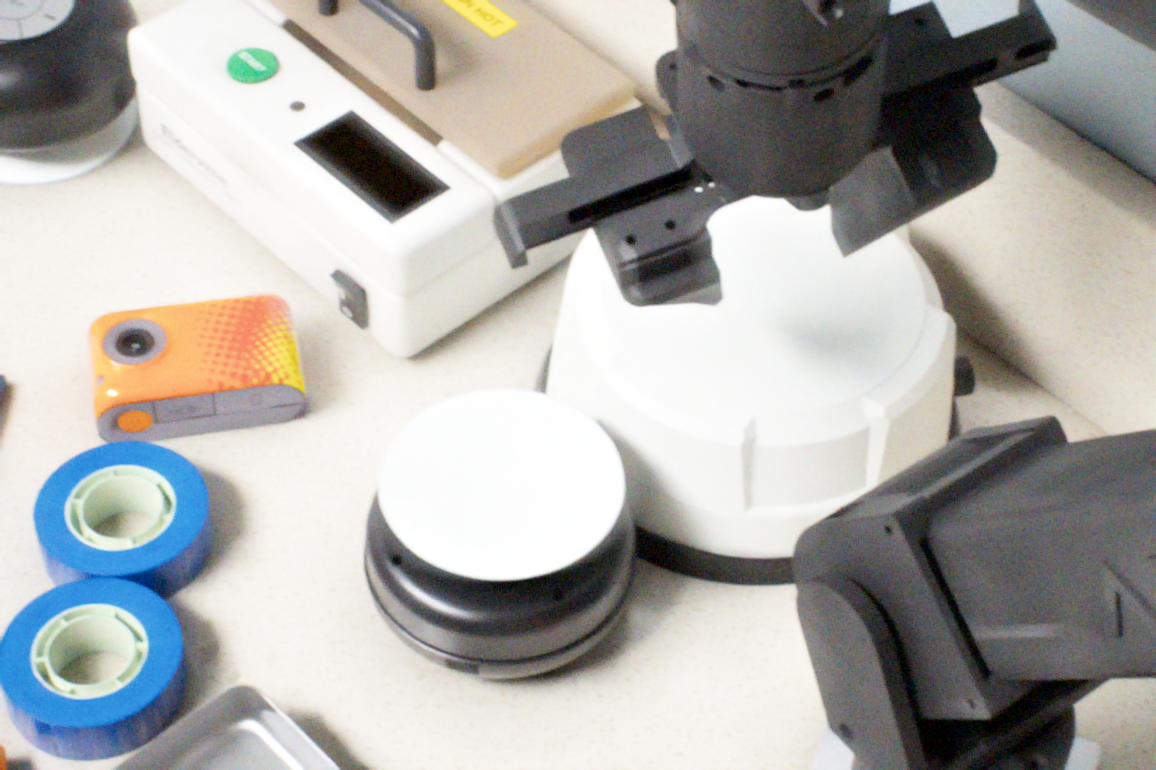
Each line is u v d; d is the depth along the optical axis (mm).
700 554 764
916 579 587
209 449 797
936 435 779
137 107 917
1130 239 764
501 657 713
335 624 749
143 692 704
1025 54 664
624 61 930
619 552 724
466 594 708
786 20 552
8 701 704
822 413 739
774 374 748
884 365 753
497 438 733
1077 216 777
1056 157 775
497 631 704
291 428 805
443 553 697
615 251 639
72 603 726
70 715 697
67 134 865
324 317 843
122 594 729
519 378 827
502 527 709
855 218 709
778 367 750
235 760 707
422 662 740
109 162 894
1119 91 764
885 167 674
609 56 936
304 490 787
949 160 663
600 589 715
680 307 766
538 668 720
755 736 727
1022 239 804
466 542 702
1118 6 441
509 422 737
